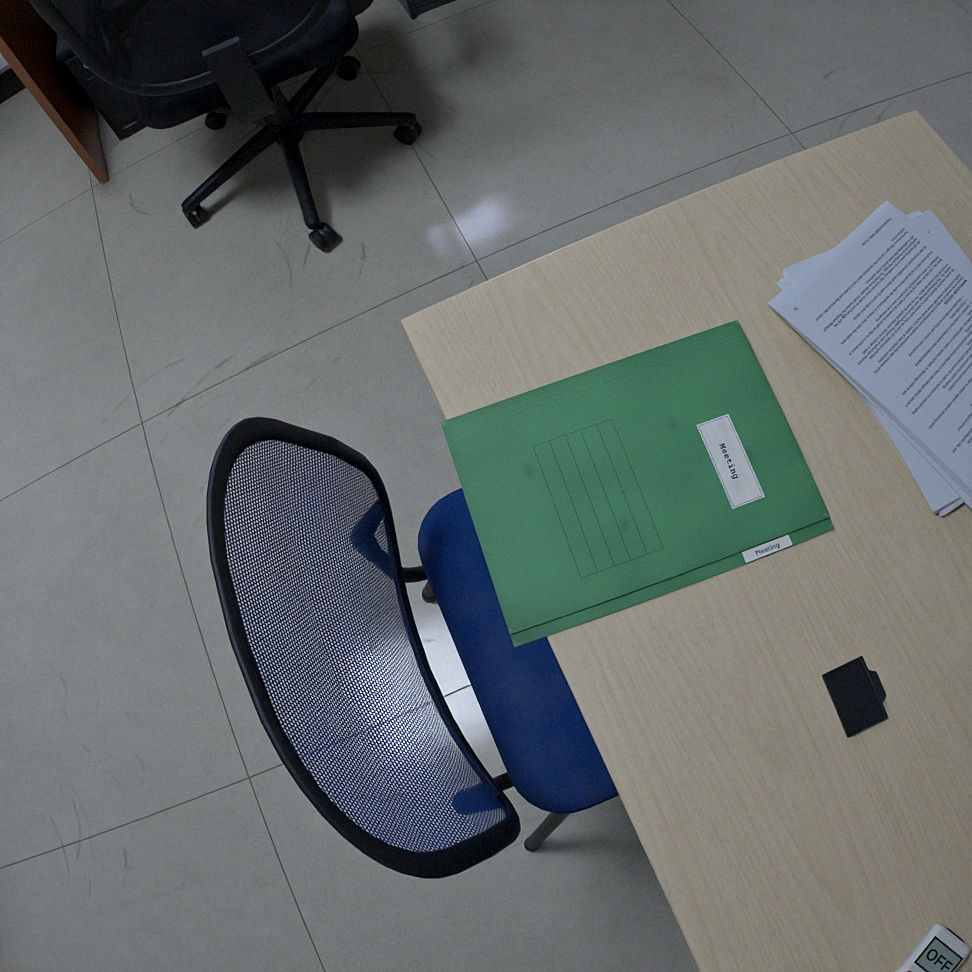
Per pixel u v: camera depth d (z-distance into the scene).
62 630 1.709
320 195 1.984
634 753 0.743
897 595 0.745
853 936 0.645
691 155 1.846
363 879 1.436
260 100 1.507
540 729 1.038
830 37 1.919
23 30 1.810
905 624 0.734
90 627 1.699
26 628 1.726
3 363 2.000
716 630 0.767
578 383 0.869
